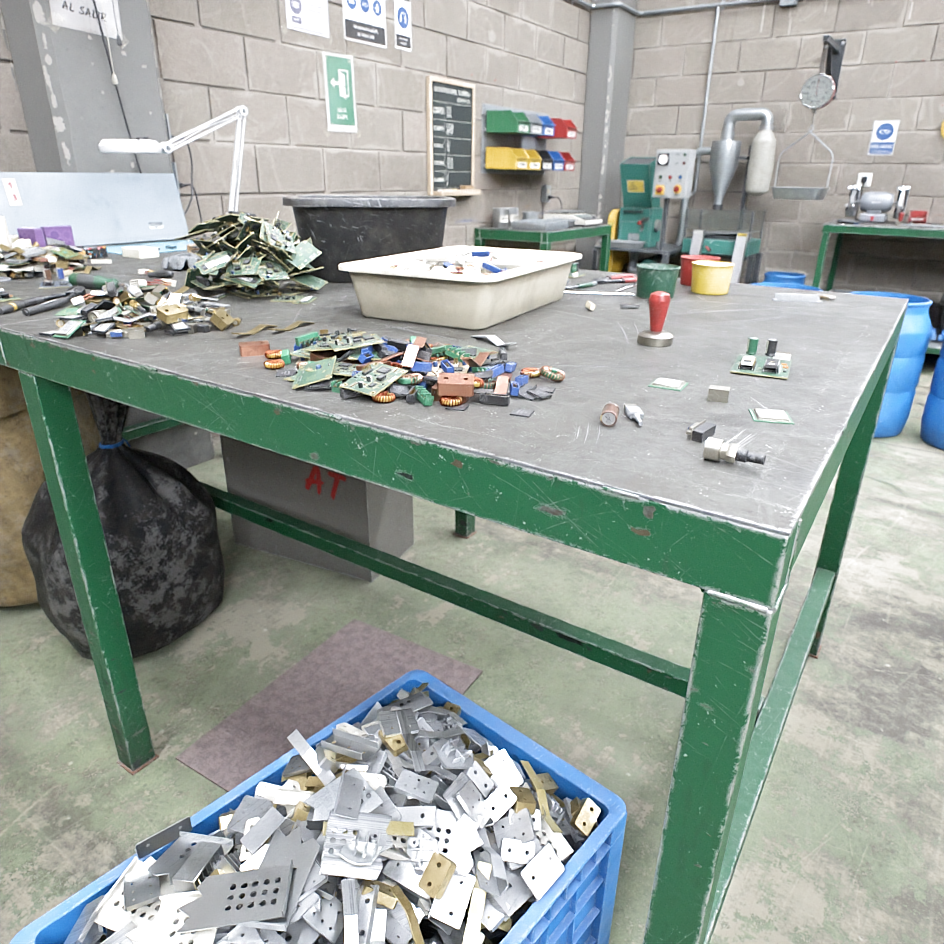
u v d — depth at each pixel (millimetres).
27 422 1691
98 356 899
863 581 2029
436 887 705
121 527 1523
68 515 1121
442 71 3774
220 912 646
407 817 767
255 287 1317
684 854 605
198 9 2572
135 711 1318
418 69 3617
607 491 529
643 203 5065
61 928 734
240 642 1731
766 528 468
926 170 4455
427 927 863
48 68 2039
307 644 1727
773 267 5156
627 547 536
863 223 4160
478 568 2073
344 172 3355
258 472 2031
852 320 1168
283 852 705
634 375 822
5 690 1558
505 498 589
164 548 1579
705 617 517
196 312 1130
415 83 3622
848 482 1527
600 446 603
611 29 4899
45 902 1105
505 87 4301
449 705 1000
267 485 2035
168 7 2474
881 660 1694
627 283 1544
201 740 1423
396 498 2041
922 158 4446
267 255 1304
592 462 569
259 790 810
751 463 571
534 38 4435
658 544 519
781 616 1862
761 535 472
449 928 746
